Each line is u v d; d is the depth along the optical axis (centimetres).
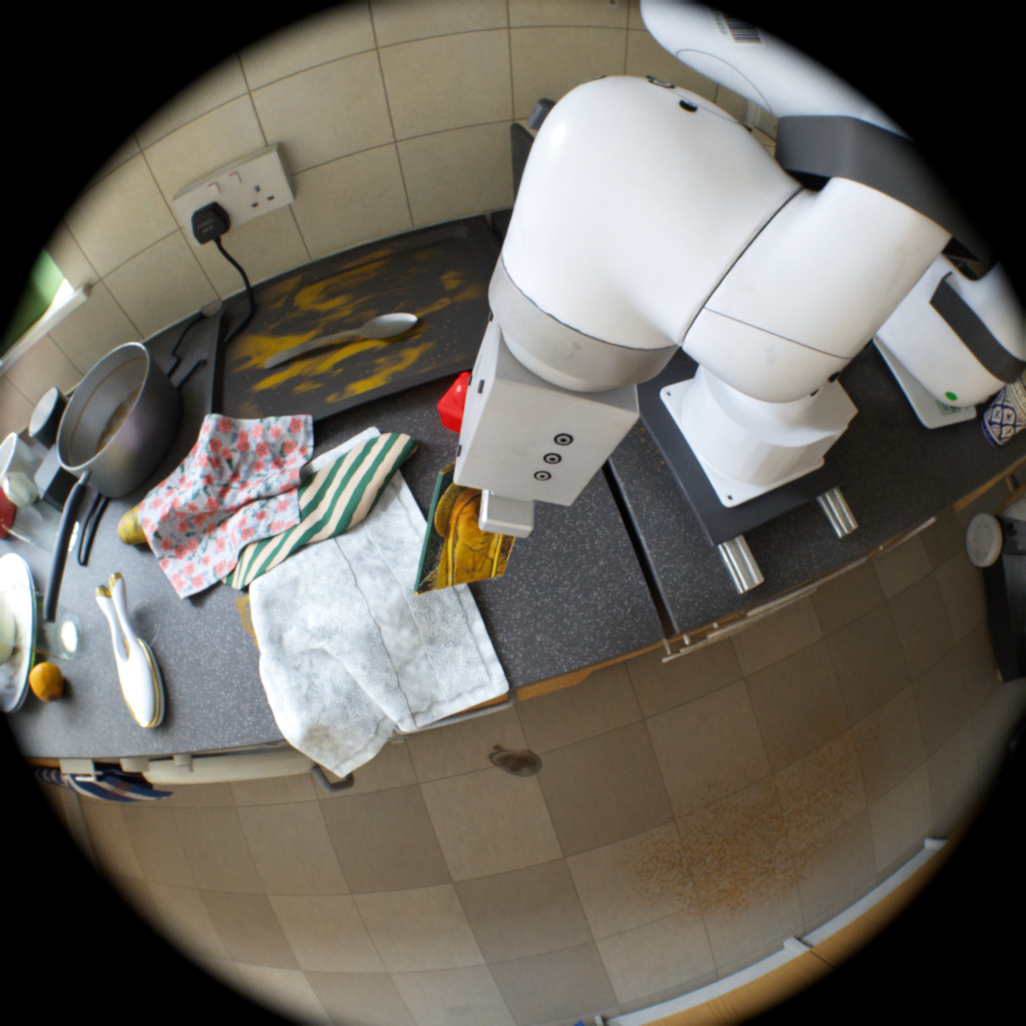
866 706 116.4
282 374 51.7
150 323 55.8
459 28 33.1
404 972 92.6
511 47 37.2
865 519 43.2
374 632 38.4
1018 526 114.1
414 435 48.1
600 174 11.0
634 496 44.9
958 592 126.4
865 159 6.9
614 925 98.6
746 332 11.7
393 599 38.9
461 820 112.6
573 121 10.4
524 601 41.8
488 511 25.8
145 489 47.6
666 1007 81.3
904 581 129.9
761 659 125.0
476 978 92.3
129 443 42.4
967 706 110.1
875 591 129.6
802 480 42.2
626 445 46.9
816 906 92.6
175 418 49.6
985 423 46.5
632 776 115.6
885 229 7.7
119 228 38.7
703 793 112.3
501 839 110.4
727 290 11.2
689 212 10.5
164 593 42.7
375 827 111.7
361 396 47.8
